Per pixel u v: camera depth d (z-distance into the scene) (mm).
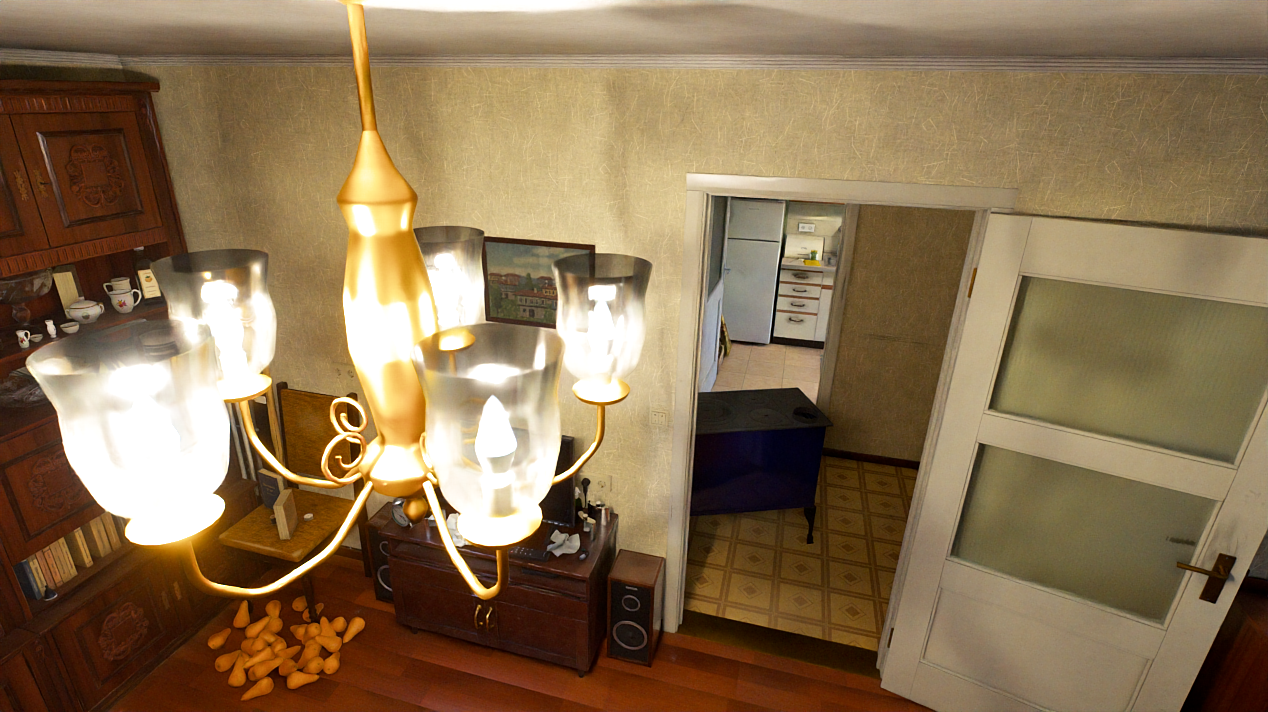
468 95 2365
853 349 4202
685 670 2801
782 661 2854
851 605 3177
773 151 2143
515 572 2663
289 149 2658
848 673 2800
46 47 2252
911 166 2045
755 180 2178
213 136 2739
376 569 3089
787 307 6324
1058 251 1919
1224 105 1774
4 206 2084
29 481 2248
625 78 2191
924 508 2382
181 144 2801
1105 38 1311
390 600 3127
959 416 2215
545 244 2465
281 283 2920
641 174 2292
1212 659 2233
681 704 2643
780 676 2780
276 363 3103
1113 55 1753
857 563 3467
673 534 2794
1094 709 2300
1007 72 1887
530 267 2528
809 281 6175
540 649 2707
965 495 2294
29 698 2269
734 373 5827
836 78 2015
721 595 3227
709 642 2947
